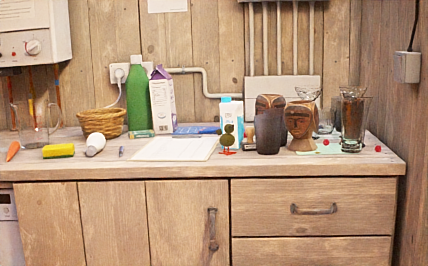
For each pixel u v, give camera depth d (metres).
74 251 1.531
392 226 1.424
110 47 1.967
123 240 1.505
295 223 1.444
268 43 1.914
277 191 1.419
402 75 1.244
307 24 1.879
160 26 1.927
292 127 1.479
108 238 1.507
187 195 1.445
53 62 1.800
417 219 1.299
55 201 1.484
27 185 1.475
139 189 1.450
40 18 1.748
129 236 1.499
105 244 1.514
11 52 1.801
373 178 1.384
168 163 1.441
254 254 1.485
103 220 1.490
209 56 1.948
